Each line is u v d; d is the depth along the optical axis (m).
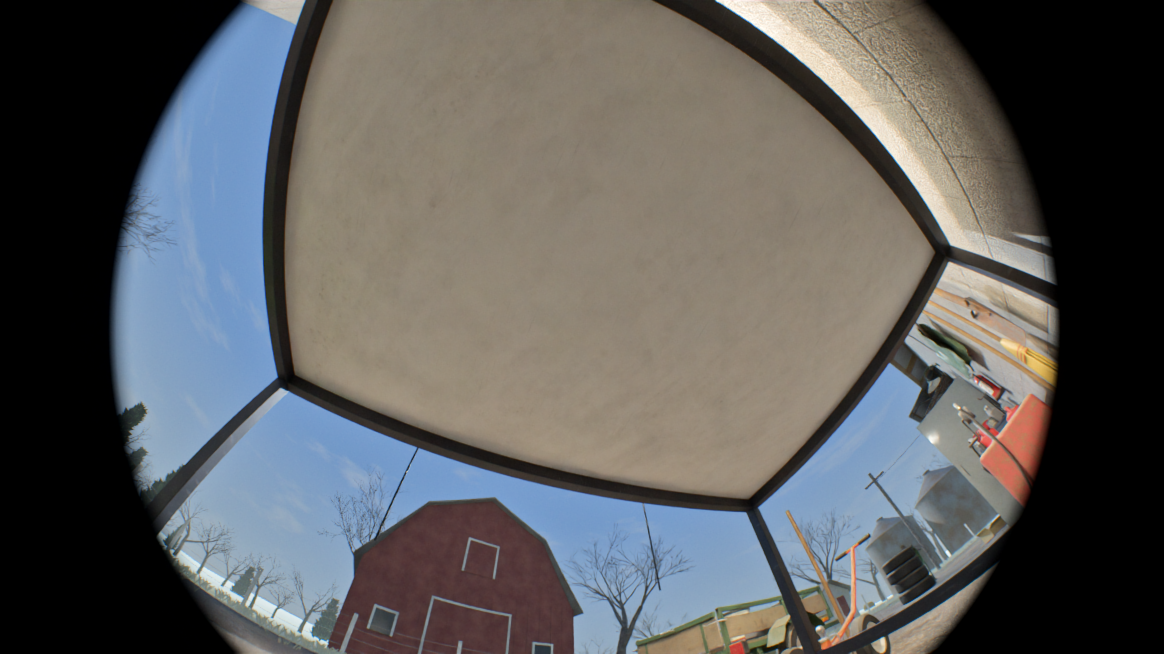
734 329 0.699
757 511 1.026
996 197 0.310
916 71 0.252
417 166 0.505
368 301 0.628
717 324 0.690
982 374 1.546
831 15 0.275
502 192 0.542
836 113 0.425
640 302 0.658
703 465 0.936
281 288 0.577
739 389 0.788
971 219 0.449
